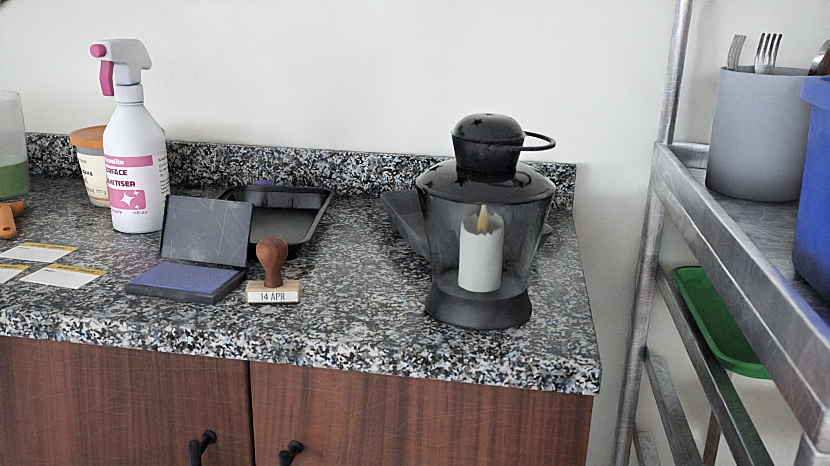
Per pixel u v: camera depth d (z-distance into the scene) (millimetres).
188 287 730
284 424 714
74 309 704
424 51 1051
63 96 1165
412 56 1057
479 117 653
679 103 1019
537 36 1020
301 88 1099
